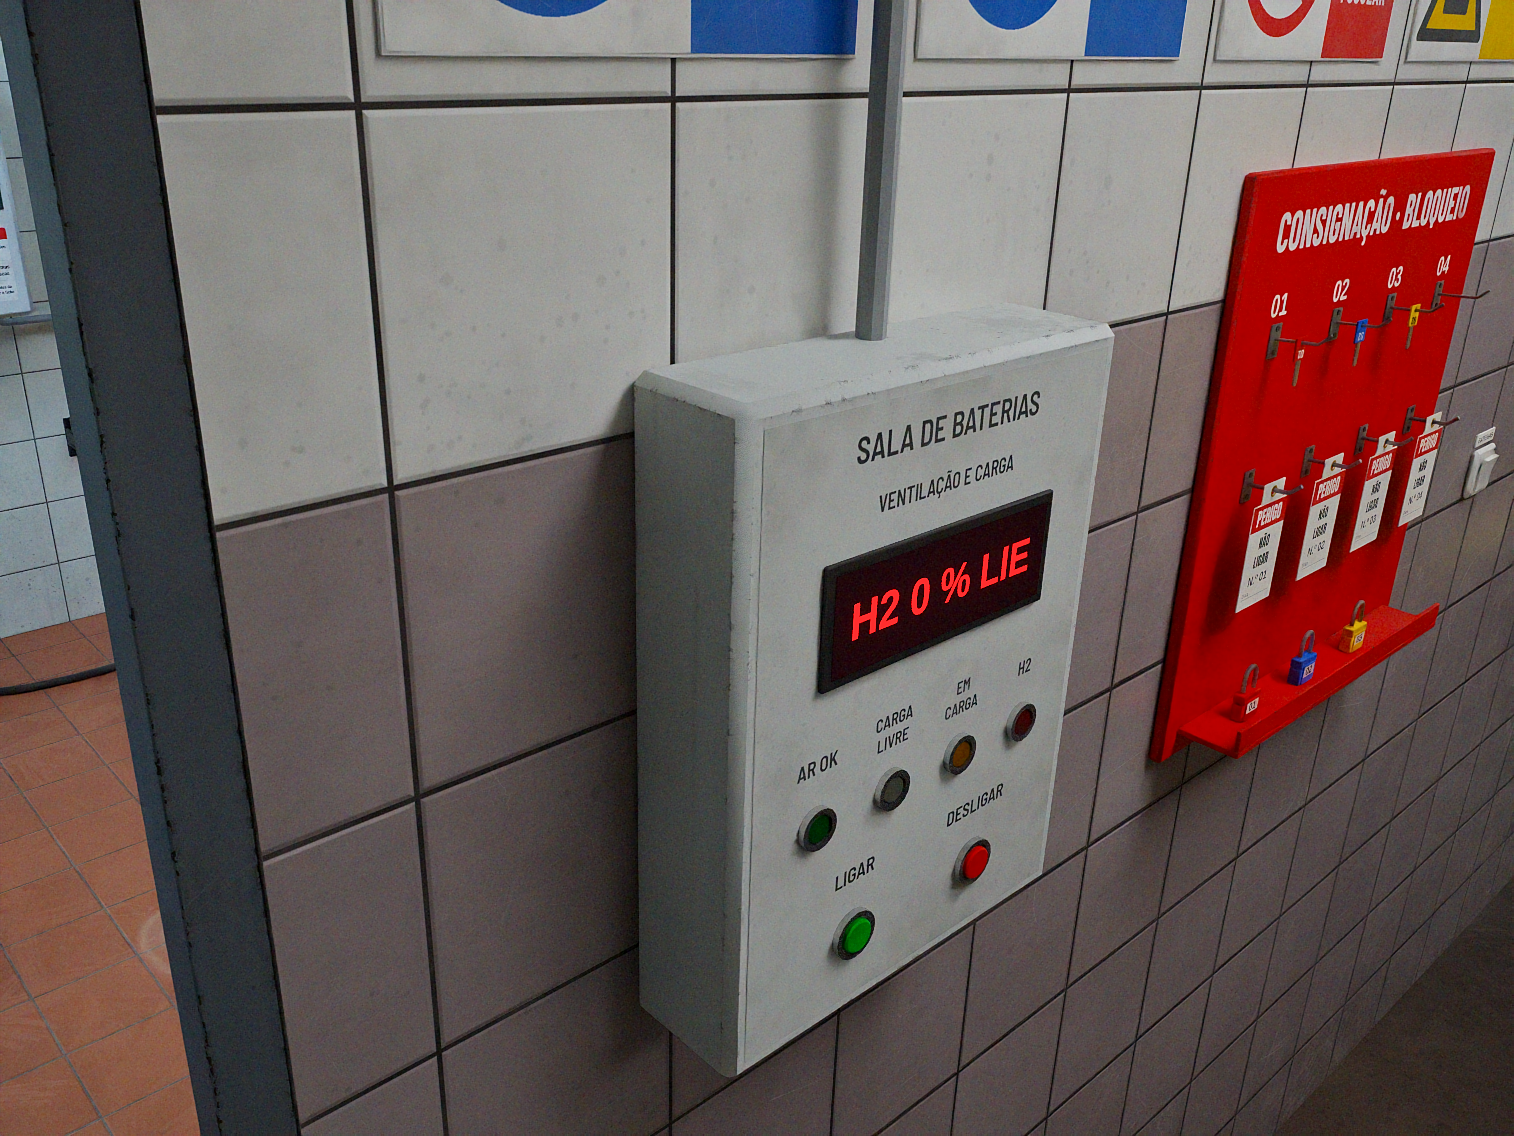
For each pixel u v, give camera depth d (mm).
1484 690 2408
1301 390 1444
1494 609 2290
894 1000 1271
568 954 933
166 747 679
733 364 827
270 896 748
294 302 652
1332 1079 2472
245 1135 789
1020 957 1430
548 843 886
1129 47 1056
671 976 947
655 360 822
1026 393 917
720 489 768
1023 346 908
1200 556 1397
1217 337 1310
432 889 828
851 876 952
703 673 826
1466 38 1488
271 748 719
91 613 4156
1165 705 1461
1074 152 1054
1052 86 1009
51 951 2695
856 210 904
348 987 806
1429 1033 2594
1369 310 1503
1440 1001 2681
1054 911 1454
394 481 721
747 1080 1138
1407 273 1545
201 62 589
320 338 667
